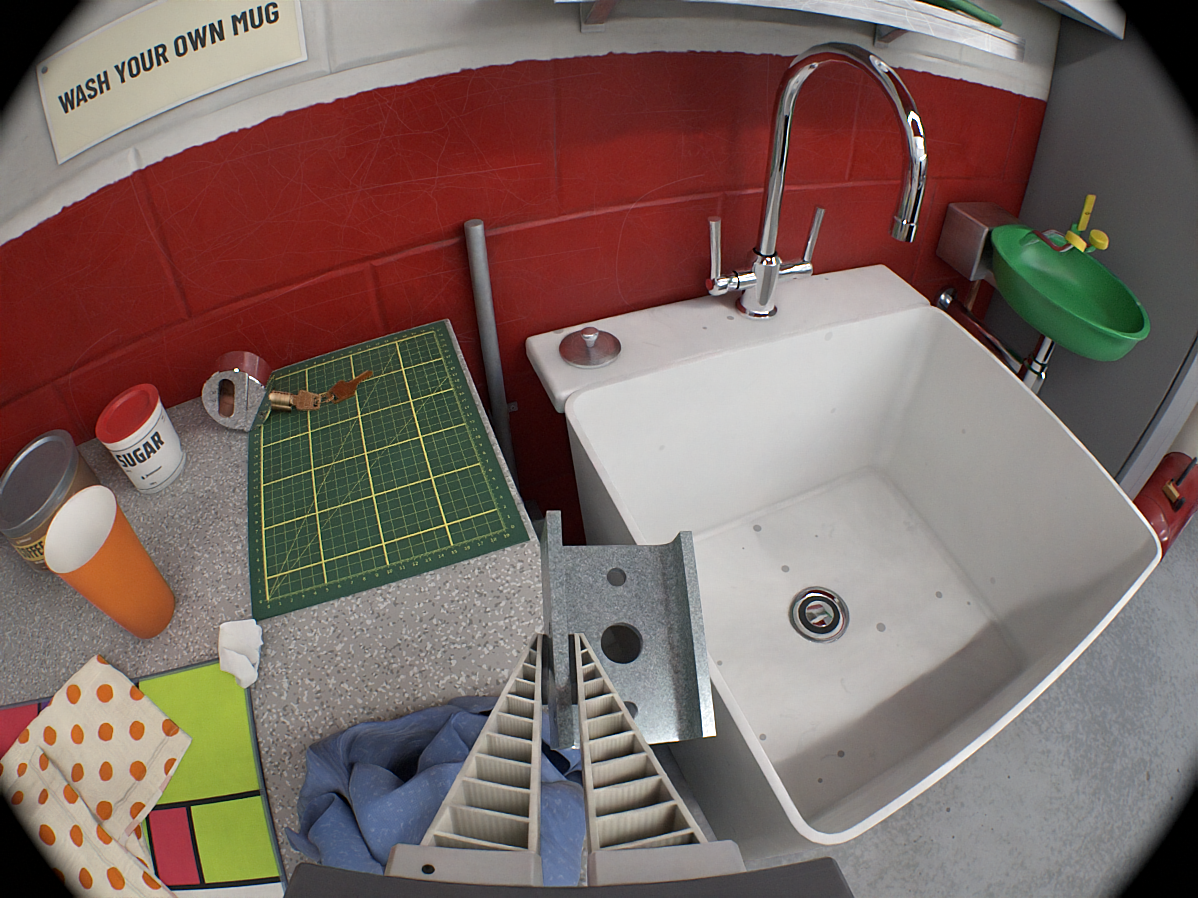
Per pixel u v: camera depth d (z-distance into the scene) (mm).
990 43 437
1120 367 773
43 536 380
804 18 531
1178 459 1355
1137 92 526
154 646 371
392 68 443
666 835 107
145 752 306
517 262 639
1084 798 942
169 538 444
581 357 665
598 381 649
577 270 675
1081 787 965
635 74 531
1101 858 811
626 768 135
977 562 786
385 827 261
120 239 423
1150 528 486
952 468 807
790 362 731
